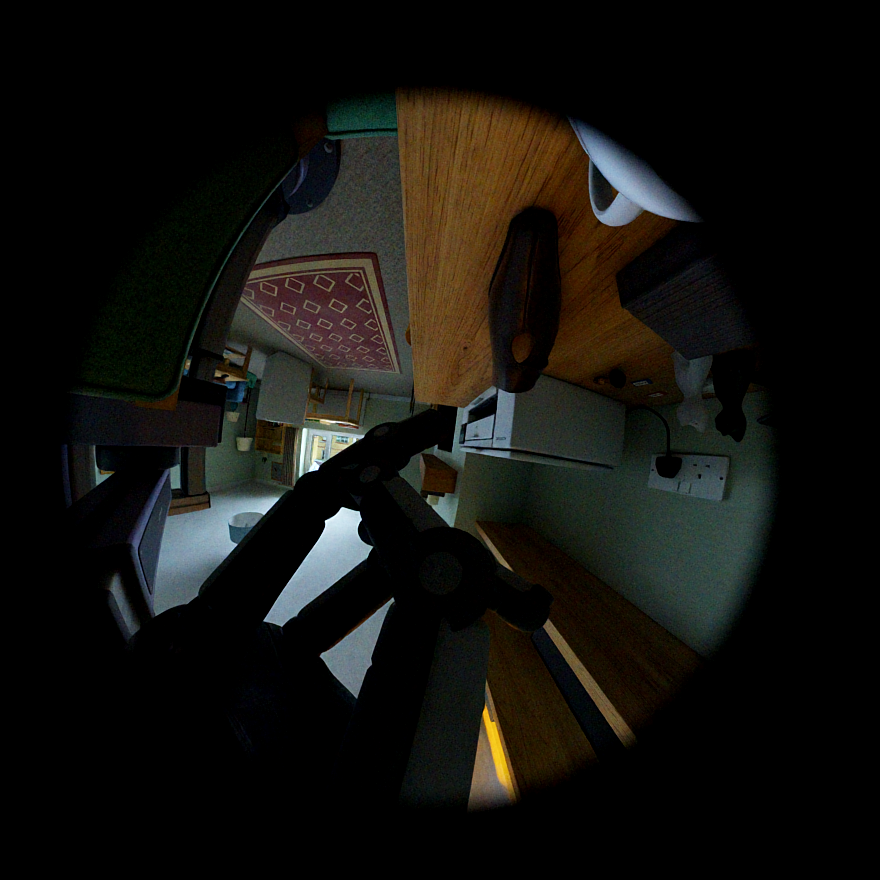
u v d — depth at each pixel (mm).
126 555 64
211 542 1388
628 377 223
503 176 56
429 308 202
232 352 1426
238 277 328
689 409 113
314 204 374
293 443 3341
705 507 163
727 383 91
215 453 2543
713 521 146
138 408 144
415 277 154
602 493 411
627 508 327
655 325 89
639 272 70
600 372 242
